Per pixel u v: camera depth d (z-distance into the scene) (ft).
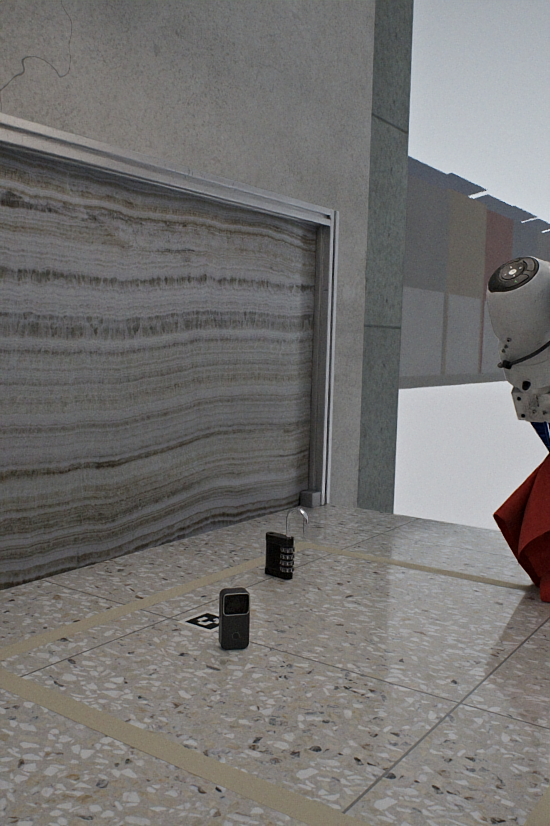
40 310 4.156
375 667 3.243
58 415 4.305
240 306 5.565
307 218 5.949
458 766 2.490
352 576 4.503
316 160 6.803
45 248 4.153
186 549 4.979
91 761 2.459
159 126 5.224
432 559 4.904
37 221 4.098
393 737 2.666
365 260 7.633
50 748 2.529
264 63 6.104
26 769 2.401
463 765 2.497
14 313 4.024
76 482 4.445
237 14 5.795
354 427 7.693
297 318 6.171
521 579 4.528
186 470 5.215
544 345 3.529
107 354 4.568
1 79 4.223
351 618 3.815
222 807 2.237
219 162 5.752
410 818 2.208
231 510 5.650
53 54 4.487
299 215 5.858
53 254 4.198
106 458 4.620
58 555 4.375
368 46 7.390
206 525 5.429
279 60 6.261
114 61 4.863
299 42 6.468
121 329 4.644
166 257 4.912
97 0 4.717
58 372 4.284
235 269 5.488
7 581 4.106
